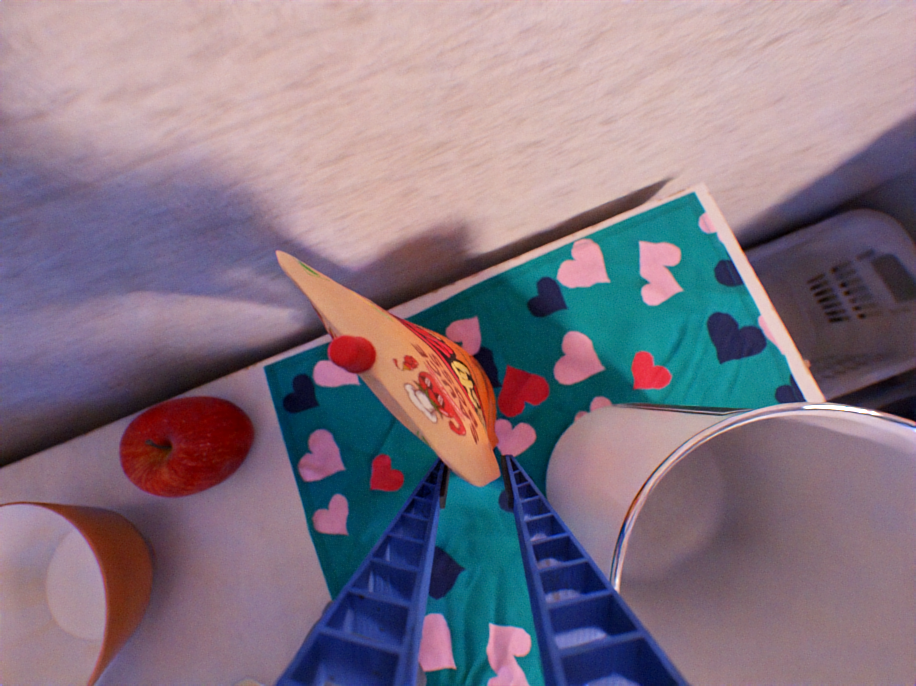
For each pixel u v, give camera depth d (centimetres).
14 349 19.0
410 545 9.3
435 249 26.3
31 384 23.1
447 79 13.3
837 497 15.3
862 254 85.1
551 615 7.1
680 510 24.6
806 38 18.9
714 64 18.1
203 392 29.6
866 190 75.2
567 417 26.3
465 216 23.4
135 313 20.0
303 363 29.0
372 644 6.3
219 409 25.2
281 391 28.8
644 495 10.4
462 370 15.5
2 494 30.2
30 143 10.2
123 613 22.2
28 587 26.3
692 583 21.6
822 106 27.7
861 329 84.5
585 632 7.4
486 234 27.1
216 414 24.6
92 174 11.7
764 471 19.2
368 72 11.9
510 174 20.7
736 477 21.9
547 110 16.8
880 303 79.6
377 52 11.4
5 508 22.7
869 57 23.2
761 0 15.3
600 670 6.3
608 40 14.3
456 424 9.7
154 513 28.7
